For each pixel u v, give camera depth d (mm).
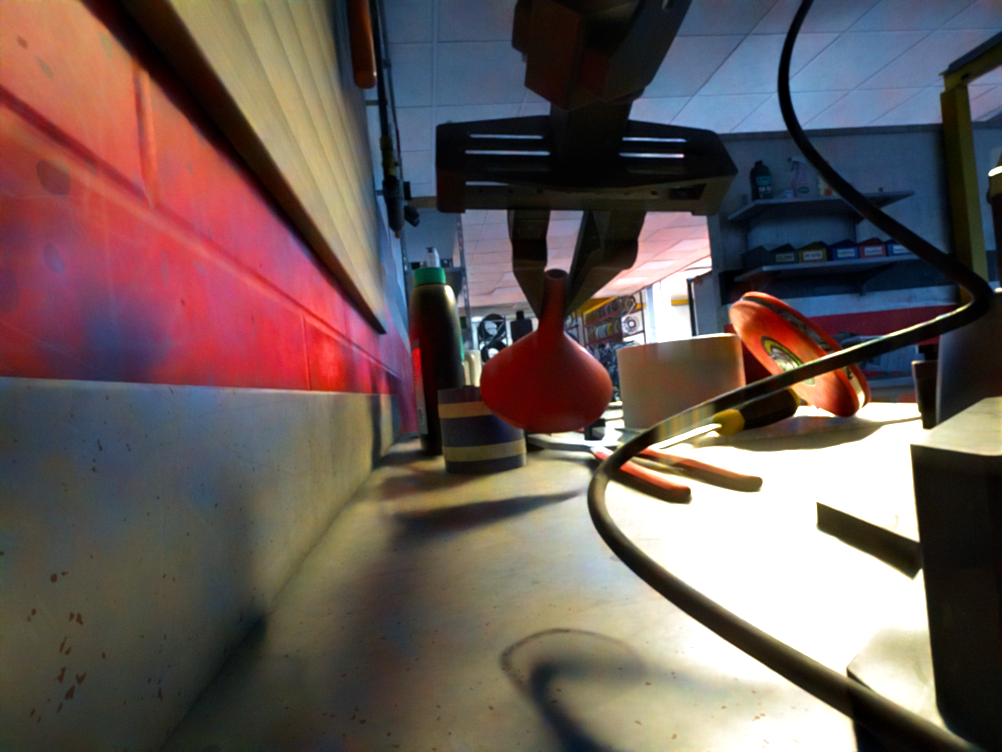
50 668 82
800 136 242
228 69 209
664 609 153
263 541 185
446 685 124
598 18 186
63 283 122
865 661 102
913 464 86
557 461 465
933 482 82
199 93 204
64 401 91
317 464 281
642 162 253
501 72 3033
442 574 201
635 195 261
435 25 2591
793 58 3183
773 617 142
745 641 93
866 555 179
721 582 168
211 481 147
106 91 148
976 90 3814
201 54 183
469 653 138
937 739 68
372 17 1265
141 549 110
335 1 640
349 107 686
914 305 2986
